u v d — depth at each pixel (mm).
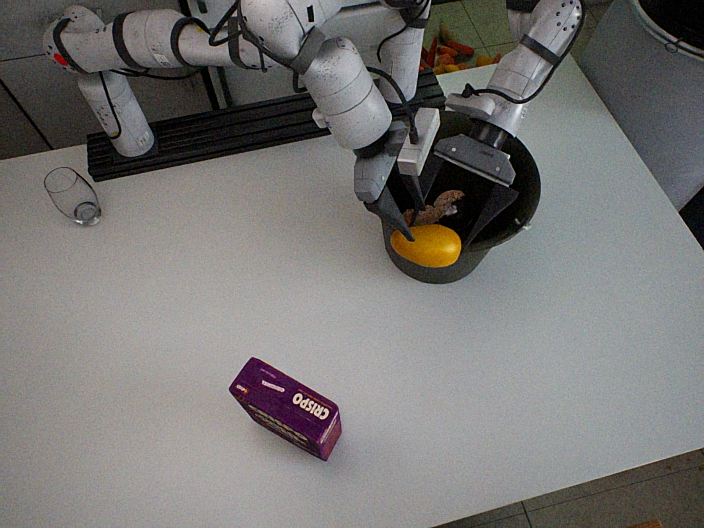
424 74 1363
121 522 904
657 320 1072
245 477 936
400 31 1116
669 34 1189
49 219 1203
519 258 1143
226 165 1273
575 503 1577
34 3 1473
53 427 981
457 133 1050
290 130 1271
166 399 1004
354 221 1193
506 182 795
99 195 1234
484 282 1116
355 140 618
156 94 1828
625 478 1609
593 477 932
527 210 922
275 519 904
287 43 517
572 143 1296
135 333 1068
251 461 949
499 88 766
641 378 1015
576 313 1081
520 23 778
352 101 583
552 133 1312
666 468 1621
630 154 1278
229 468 944
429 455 951
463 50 2455
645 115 1318
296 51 526
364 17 1611
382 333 1064
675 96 1248
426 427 975
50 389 1015
